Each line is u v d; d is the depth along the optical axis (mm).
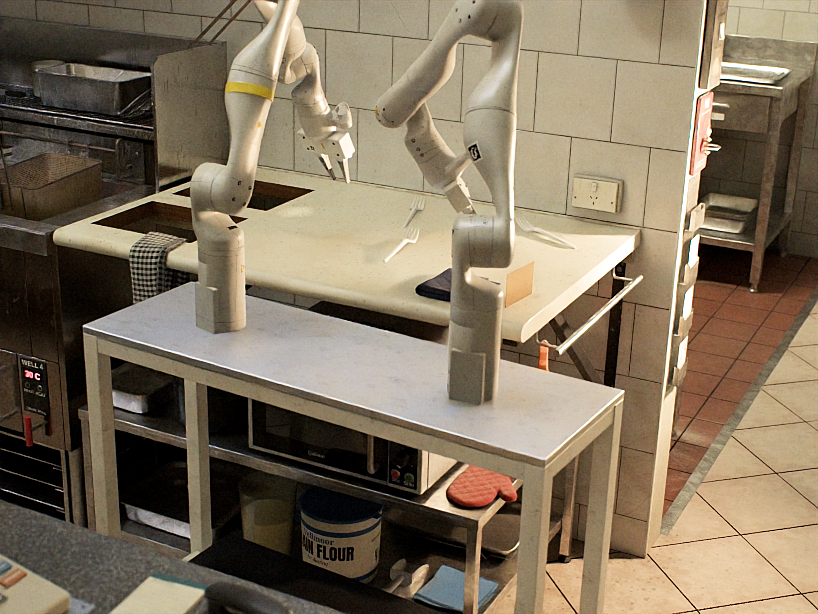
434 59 2342
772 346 4911
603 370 3318
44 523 1824
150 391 3127
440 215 3226
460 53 3237
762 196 5340
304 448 2891
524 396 2273
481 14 2213
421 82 2393
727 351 4850
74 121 3526
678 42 2970
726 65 5519
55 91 3607
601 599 2448
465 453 2127
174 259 2873
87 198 3429
